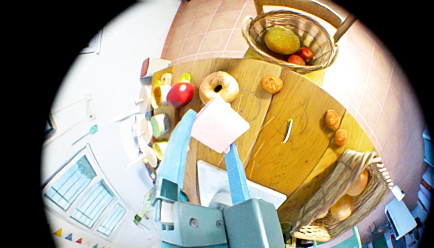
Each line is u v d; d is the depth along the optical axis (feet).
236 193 0.377
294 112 0.504
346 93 0.998
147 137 0.648
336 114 0.349
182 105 0.580
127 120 0.943
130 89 1.485
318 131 0.496
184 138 0.227
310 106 0.431
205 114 0.299
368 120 0.873
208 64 0.441
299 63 0.561
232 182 0.404
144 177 4.954
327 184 0.607
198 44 1.346
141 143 1.594
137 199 4.561
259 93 0.514
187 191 1.564
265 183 0.908
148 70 1.337
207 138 0.371
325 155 0.555
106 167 1.818
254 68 0.406
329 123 0.411
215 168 0.970
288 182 0.813
